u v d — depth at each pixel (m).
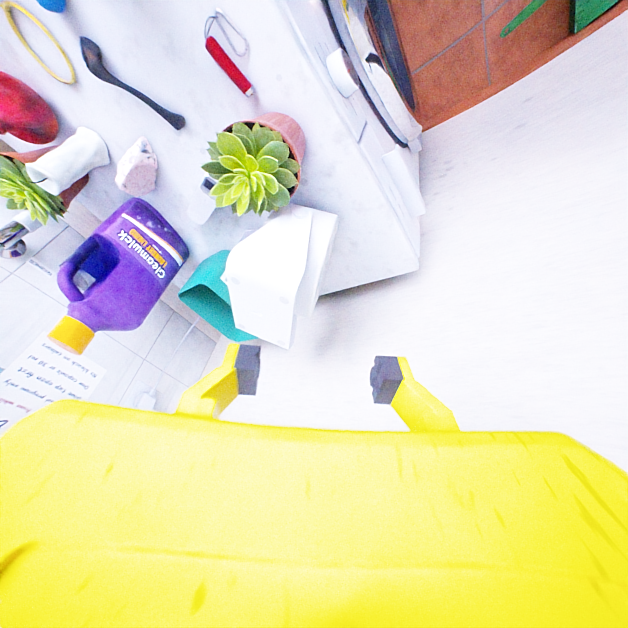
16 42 0.330
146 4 0.263
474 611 0.054
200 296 0.583
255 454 0.078
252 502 0.067
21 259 0.489
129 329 0.466
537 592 0.058
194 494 0.067
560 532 0.065
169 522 0.061
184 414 0.094
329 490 0.071
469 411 0.318
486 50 0.747
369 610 0.053
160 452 0.075
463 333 0.386
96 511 0.061
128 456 0.072
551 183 0.439
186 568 0.056
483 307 0.389
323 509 0.067
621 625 0.056
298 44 0.262
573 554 0.062
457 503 0.069
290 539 0.061
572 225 0.371
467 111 0.801
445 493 0.071
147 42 0.287
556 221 0.391
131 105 0.349
